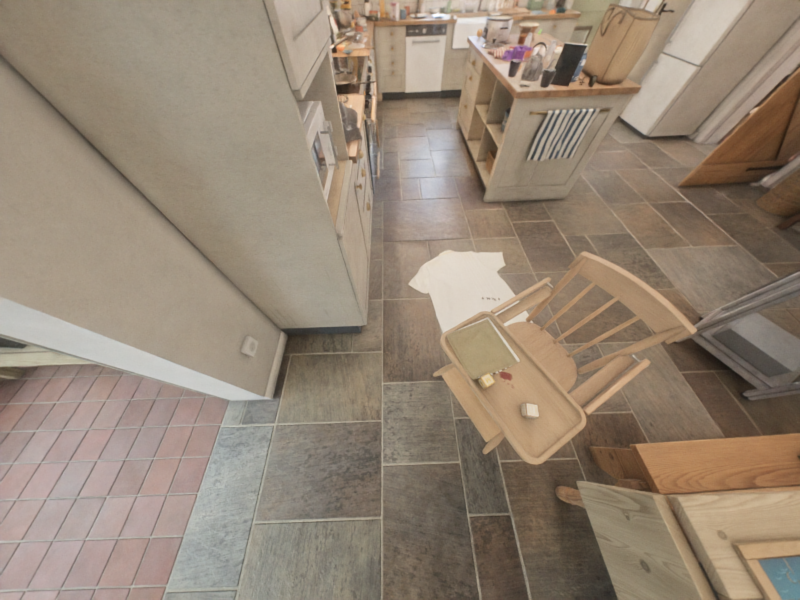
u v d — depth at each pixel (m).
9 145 0.494
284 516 1.139
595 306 1.735
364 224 1.631
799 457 0.852
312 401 1.423
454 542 1.075
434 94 4.054
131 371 0.903
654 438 1.276
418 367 1.520
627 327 1.637
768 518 0.549
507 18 2.443
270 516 1.140
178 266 0.868
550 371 0.945
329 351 1.595
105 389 1.493
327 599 0.991
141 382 1.512
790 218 2.065
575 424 0.660
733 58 2.452
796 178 2.081
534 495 1.158
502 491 1.170
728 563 0.511
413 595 0.991
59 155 0.568
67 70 0.503
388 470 1.228
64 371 1.565
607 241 2.097
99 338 0.651
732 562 0.512
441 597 0.986
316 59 0.698
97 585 1.032
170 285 0.834
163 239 0.815
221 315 1.070
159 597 1.006
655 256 1.987
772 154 2.275
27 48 0.475
